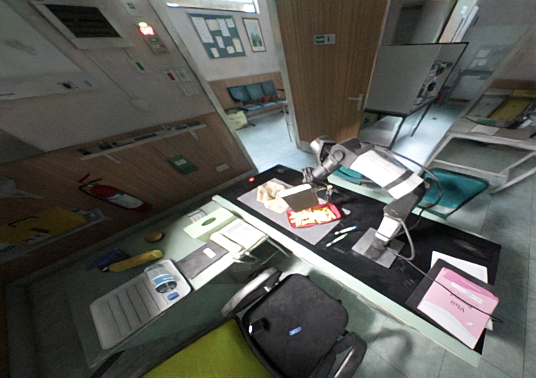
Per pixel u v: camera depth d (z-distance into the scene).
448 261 0.654
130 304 0.594
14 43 0.740
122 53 0.982
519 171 2.199
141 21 0.962
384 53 1.594
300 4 1.276
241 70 3.270
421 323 0.521
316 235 0.761
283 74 1.866
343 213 0.855
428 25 2.206
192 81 1.283
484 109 2.349
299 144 2.755
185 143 1.505
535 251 1.380
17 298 1.202
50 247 1.281
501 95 2.130
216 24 2.628
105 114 1.078
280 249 1.097
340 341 0.711
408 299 0.558
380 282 0.607
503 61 2.102
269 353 0.684
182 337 1.044
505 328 1.023
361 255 0.686
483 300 0.538
